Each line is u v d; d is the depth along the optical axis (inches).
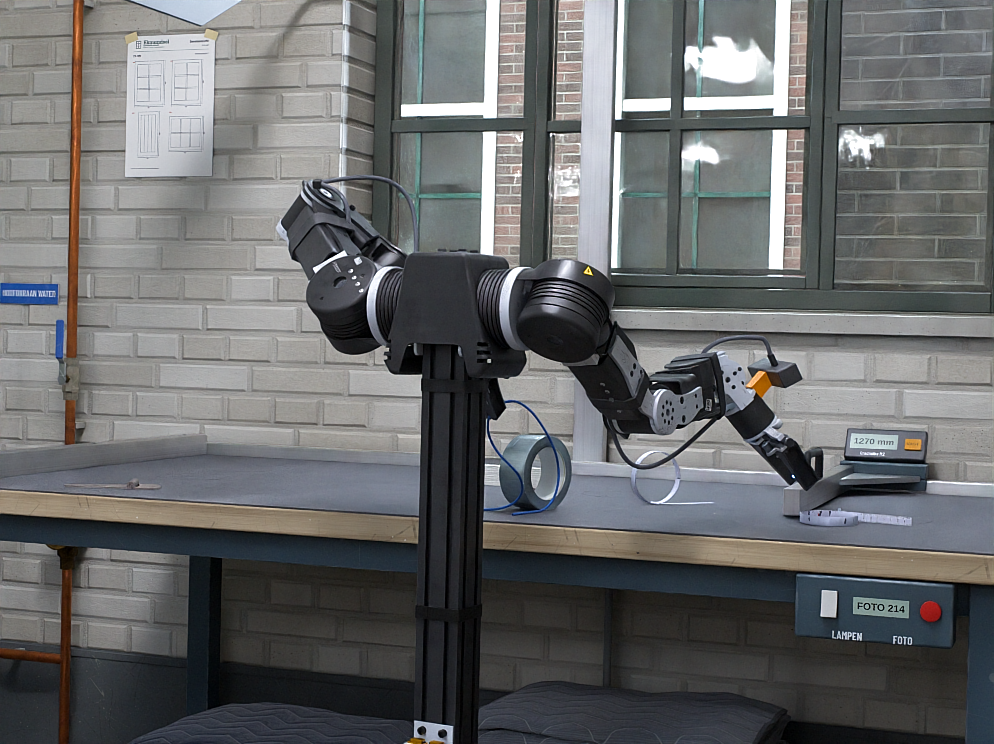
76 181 141.38
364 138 139.26
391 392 133.97
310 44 136.14
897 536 89.92
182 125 140.08
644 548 89.59
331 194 93.39
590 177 126.13
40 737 145.66
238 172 138.42
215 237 139.25
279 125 137.12
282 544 99.38
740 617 124.70
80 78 141.31
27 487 104.48
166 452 129.69
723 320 123.92
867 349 121.30
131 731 142.53
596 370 82.70
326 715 122.94
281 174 137.10
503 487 98.13
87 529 103.97
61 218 144.36
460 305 81.84
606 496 108.22
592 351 80.45
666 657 126.59
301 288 136.62
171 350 140.80
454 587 83.25
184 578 140.66
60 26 144.13
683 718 106.81
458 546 83.13
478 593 84.95
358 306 84.90
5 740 146.90
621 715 107.20
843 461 117.91
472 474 84.00
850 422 121.75
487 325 81.64
